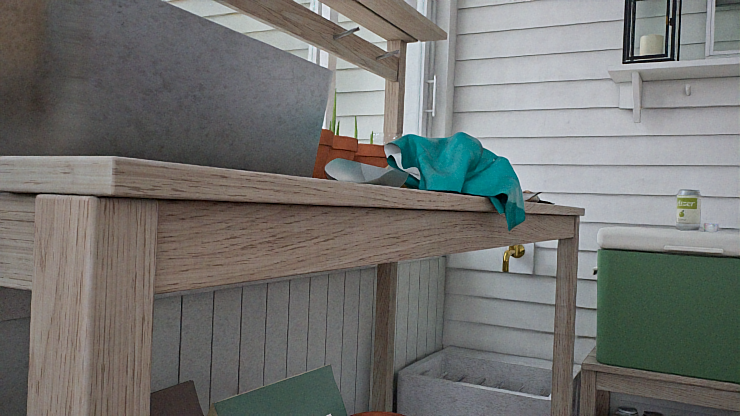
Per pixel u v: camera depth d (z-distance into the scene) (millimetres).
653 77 2059
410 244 676
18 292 892
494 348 2354
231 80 558
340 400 1013
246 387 1378
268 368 1448
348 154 1237
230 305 1320
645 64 1948
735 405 1652
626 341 1762
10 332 897
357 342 1831
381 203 570
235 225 418
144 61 471
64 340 319
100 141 448
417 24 1645
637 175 2145
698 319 1680
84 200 314
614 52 2188
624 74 2033
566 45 2255
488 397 1849
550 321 2266
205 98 533
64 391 318
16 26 427
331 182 492
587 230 2216
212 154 551
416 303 2207
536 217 1201
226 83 553
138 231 338
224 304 1303
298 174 673
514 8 2350
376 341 1819
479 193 855
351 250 561
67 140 432
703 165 2057
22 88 431
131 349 337
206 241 394
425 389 1940
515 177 873
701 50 2064
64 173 323
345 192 511
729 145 2022
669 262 1711
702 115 2059
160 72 486
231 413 828
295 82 643
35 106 427
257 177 408
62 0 416
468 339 2403
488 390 1849
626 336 1762
